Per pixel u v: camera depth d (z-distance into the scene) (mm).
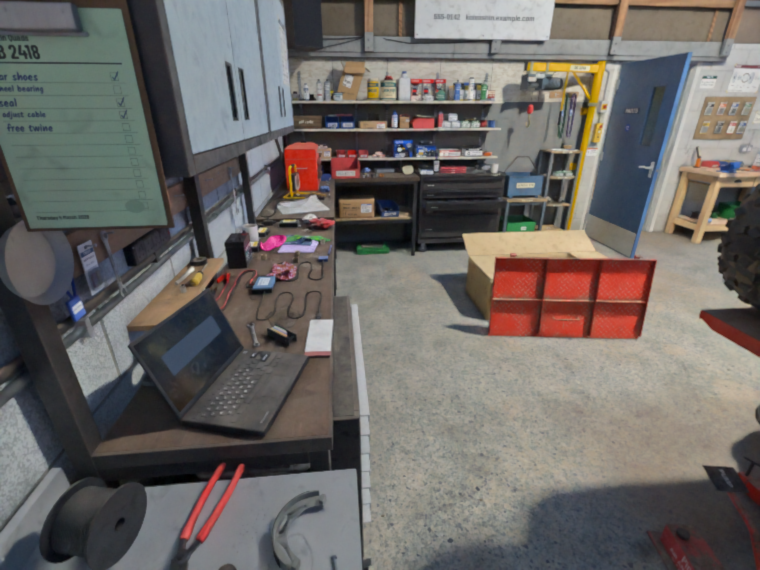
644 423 2107
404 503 1678
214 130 757
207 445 827
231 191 2204
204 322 1012
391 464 1864
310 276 1678
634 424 2100
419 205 4414
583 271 2763
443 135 4641
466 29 4103
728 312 1517
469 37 4137
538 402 2261
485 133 4685
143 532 715
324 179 3952
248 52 1094
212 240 1841
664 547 1501
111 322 1014
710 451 1932
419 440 2000
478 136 4688
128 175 598
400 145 4636
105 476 837
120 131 574
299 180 3234
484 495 1713
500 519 1611
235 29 958
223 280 1639
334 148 4573
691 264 4302
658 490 1734
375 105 4428
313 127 4187
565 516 1623
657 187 5257
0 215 616
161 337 879
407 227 5065
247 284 1591
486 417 2150
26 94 544
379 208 4442
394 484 1764
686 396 2306
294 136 4474
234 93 917
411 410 2202
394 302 3454
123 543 674
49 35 520
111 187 602
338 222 4321
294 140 4491
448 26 4075
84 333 877
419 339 2890
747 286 1375
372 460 1886
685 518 1614
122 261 1078
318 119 4196
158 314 1145
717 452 1927
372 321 3141
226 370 1033
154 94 570
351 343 1318
